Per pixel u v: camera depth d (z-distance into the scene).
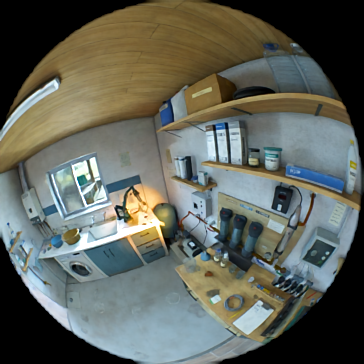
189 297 1.072
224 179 0.940
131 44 0.203
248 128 0.603
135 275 1.490
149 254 1.670
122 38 0.140
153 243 1.660
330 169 0.186
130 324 0.561
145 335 0.410
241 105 0.392
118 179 1.745
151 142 1.887
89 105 0.666
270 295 0.353
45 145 0.840
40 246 0.732
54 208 1.160
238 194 0.848
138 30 0.118
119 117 1.352
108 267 1.319
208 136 0.758
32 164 0.766
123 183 1.797
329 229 0.173
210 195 1.167
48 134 0.648
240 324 0.240
